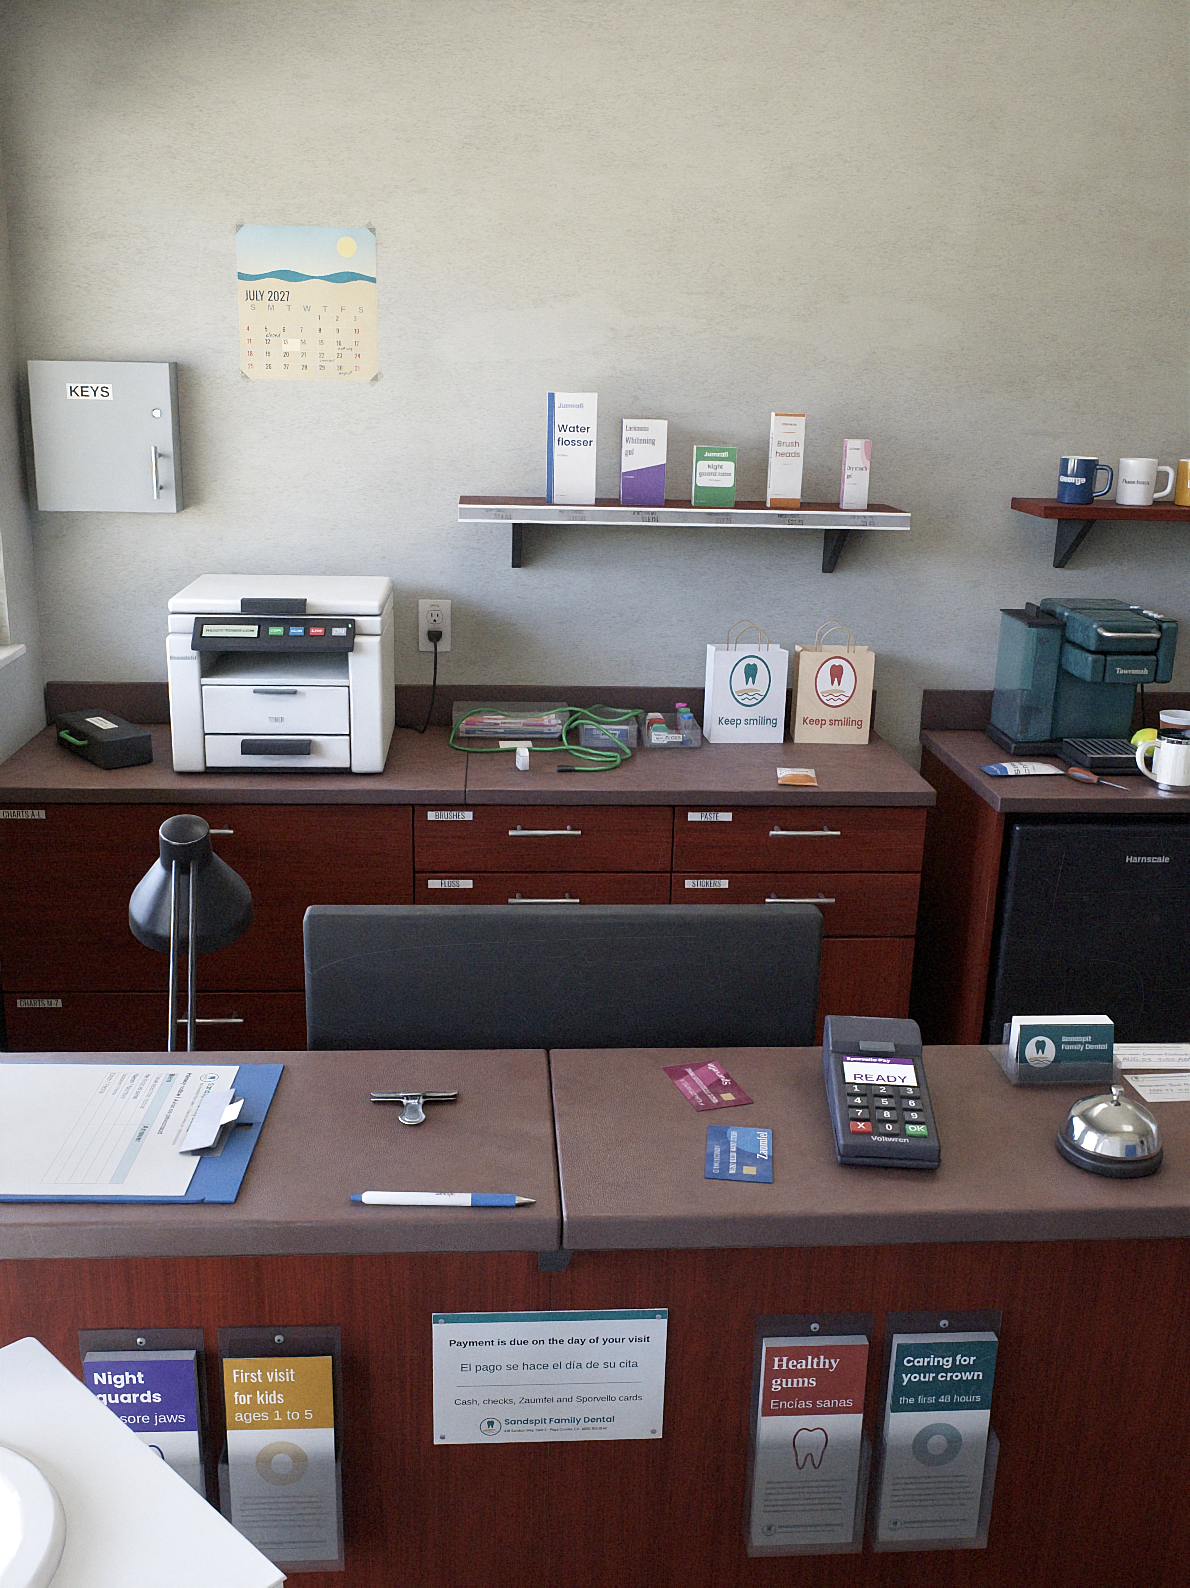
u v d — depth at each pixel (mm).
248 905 1639
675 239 3027
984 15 2945
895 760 3078
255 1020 2918
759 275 3059
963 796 3082
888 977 2988
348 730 2829
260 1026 2922
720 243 3035
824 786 2874
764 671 3146
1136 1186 1182
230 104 2896
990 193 3044
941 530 3239
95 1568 895
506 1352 1324
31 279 2962
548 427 2972
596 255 3025
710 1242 1135
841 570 3249
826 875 2915
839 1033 1314
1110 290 3117
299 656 3008
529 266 3022
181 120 2898
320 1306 1300
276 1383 1298
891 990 2997
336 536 3151
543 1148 1217
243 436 3078
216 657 2939
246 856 2820
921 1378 1345
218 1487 1347
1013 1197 1162
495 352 3066
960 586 3278
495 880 2869
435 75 2907
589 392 3005
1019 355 3142
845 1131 1204
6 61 2845
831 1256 1322
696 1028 1481
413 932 1430
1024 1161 1216
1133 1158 1187
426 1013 1455
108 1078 1306
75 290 2973
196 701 2792
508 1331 1318
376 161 2945
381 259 2998
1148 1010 3017
